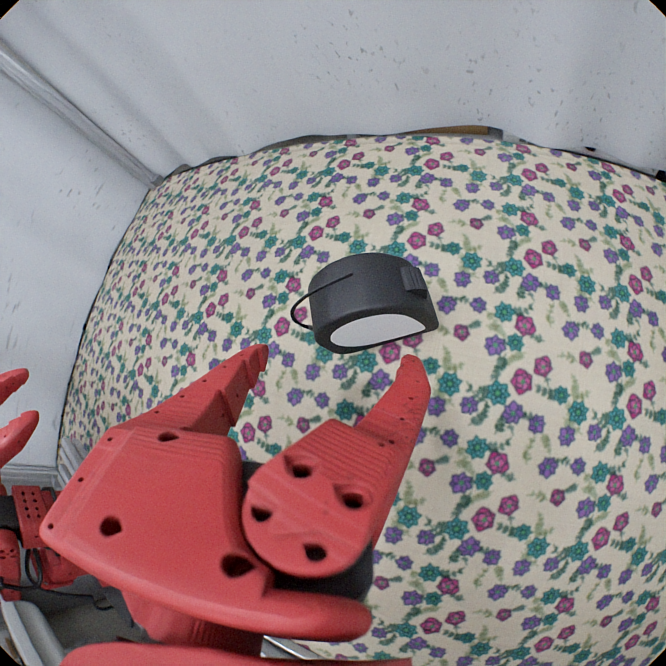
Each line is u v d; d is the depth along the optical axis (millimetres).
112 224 392
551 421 135
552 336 149
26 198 237
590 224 153
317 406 193
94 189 334
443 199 205
